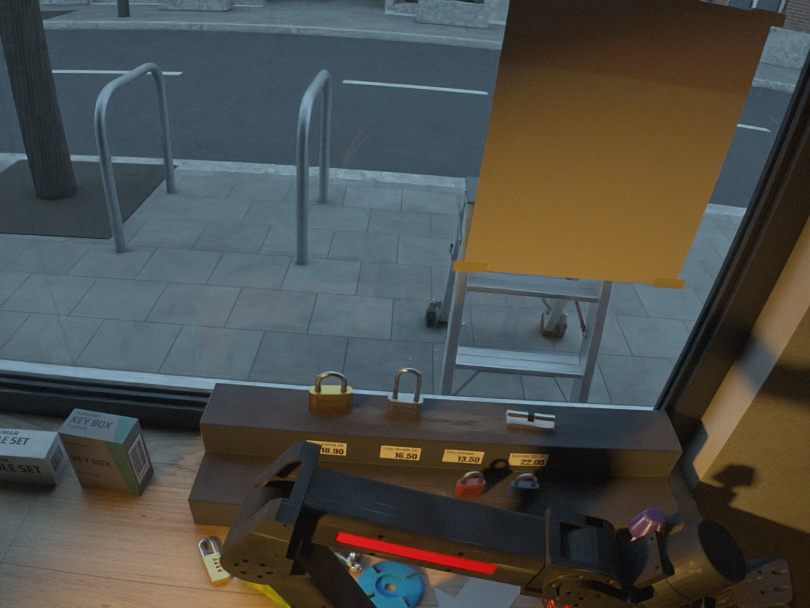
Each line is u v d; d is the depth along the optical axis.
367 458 0.936
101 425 0.868
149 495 0.930
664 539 0.489
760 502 1.050
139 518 0.891
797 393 0.873
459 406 0.975
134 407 1.026
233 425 0.898
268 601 0.801
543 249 0.849
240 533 0.469
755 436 0.933
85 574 0.798
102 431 0.858
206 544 0.867
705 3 0.637
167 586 0.801
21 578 0.777
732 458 0.967
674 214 0.810
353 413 0.942
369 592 0.817
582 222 0.821
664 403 1.032
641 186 0.786
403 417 0.936
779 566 0.476
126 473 0.889
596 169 0.772
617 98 0.713
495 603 0.826
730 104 0.711
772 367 0.840
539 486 0.933
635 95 0.710
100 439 0.845
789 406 0.890
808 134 0.706
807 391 0.870
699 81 0.695
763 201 0.783
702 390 0.984
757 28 0.650
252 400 0.945
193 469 0.984
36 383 1.022
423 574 0.860
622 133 0.741
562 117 0.731
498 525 0.479
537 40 0.673
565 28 0.663
